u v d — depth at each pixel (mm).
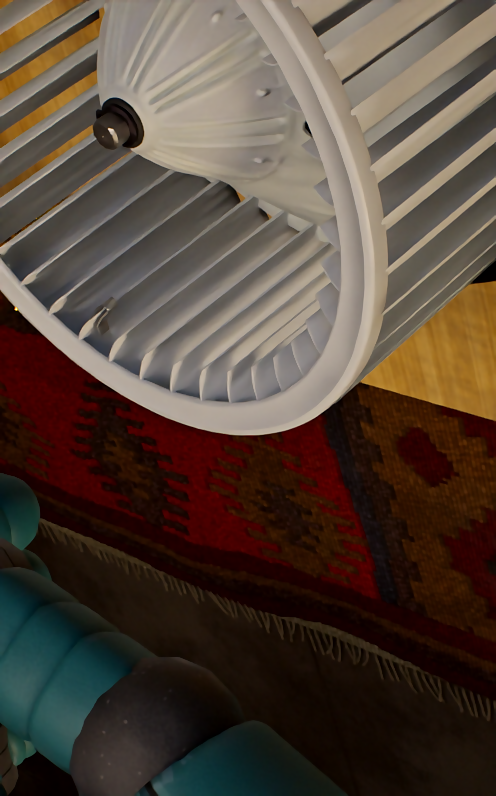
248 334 439
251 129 401
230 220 483
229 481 2232
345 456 2029
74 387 2352
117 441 2359
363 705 2367
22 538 233
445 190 393
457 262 408
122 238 482
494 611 2022
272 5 330
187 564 2438
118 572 2612
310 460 2083
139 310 468
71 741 179
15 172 474
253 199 486
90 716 177
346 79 345
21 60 473
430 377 597
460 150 385
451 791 2352
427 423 1889
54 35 461
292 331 436
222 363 435
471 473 1891
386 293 368
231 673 2567
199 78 392
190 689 178
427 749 2326
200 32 391
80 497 2531
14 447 2577
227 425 430
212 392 435
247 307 450
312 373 394
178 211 475
